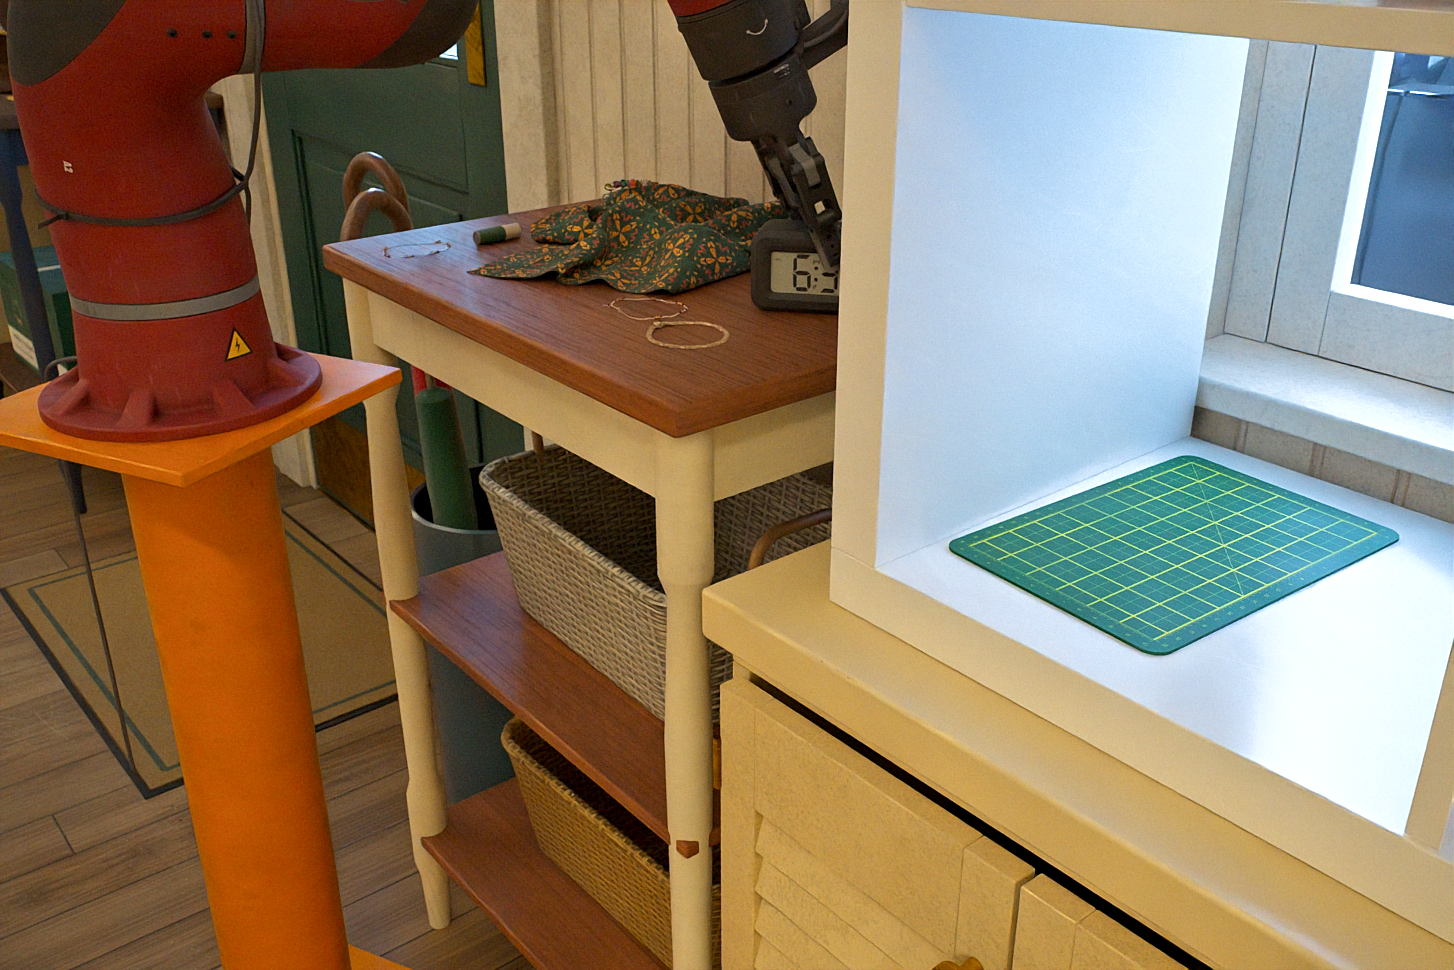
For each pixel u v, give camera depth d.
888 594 0.882
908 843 0.856
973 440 0.911
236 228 1.002
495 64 1.844
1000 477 0.945
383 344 1.322
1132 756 0.755
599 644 1.297
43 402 1.018
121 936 1.651
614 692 1.298
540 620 1.404
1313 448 1.045
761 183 1.469
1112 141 0.904
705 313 1.114
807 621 0.909
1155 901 0.694
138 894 1.720
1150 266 0.981
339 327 2.540
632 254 1.242
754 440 1.007
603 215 1.256
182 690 1.119
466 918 1.680
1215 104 0.968
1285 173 1.104
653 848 1.560
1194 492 0.991
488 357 1.156
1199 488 0.997
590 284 1.193
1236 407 1.065
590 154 1.712
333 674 2.182
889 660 0.864
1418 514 0.962
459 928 1.664
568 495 1.480
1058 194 0.885
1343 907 0.656
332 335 2.578
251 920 1.214
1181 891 0.678
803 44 1.017
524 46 1.738
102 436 0.971
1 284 2.979
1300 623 0.821
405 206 1.631
